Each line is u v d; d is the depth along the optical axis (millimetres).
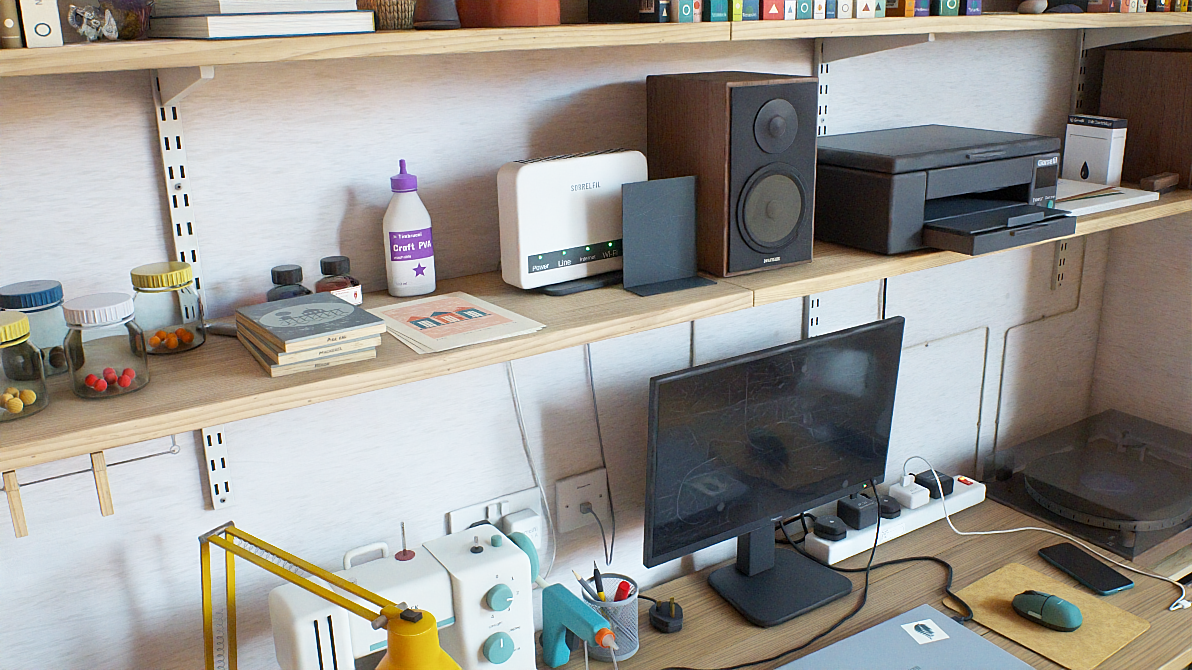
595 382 1535
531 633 1324
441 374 1048
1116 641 1481
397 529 1409
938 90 1793
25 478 1132
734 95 1237
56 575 1175
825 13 1302
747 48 1541
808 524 1880
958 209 1503
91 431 874
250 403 945
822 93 1629
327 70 1208
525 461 1500
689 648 1499
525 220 1215
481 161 1346
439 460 1420
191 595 1270
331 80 1214
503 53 1326
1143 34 1869
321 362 1012
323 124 1221
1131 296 2188
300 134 1209
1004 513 1871
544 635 1447
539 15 1123
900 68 1729
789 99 1279
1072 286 2168
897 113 1750
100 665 1227
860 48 1542
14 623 1161
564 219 1249
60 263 1100
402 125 1275
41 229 1082
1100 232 2178
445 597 1247
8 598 1151
